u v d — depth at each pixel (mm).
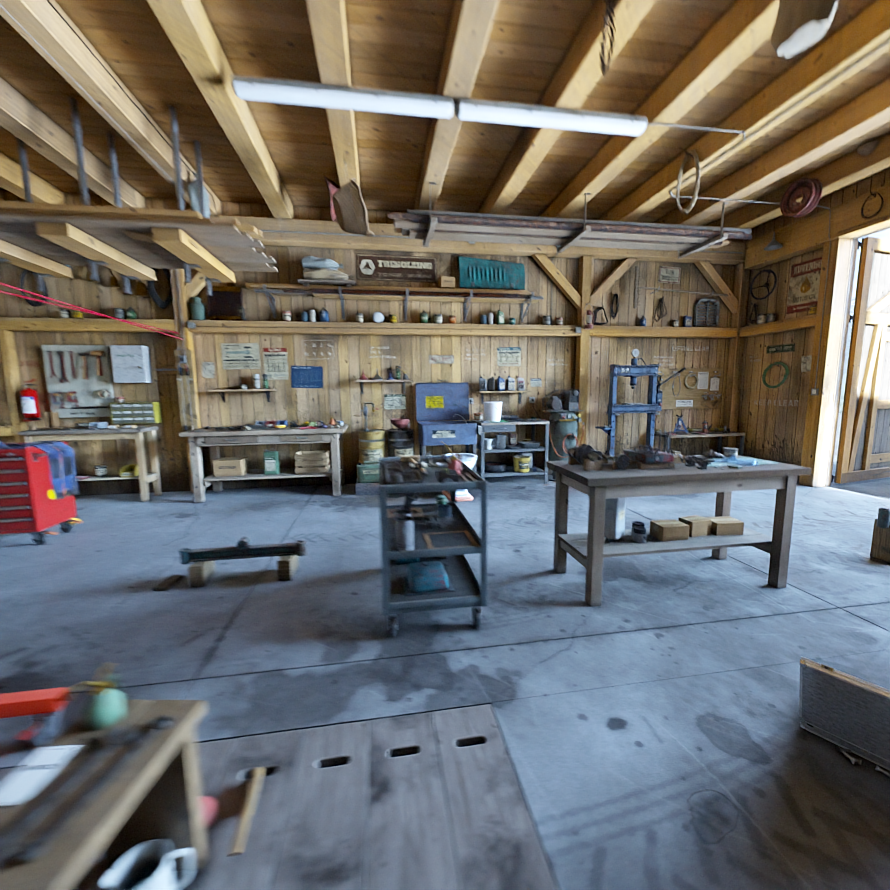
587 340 6060
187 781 1093
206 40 2620
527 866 1132
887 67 3148
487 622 2325
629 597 2586
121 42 2845
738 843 1182
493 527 3941
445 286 5589
